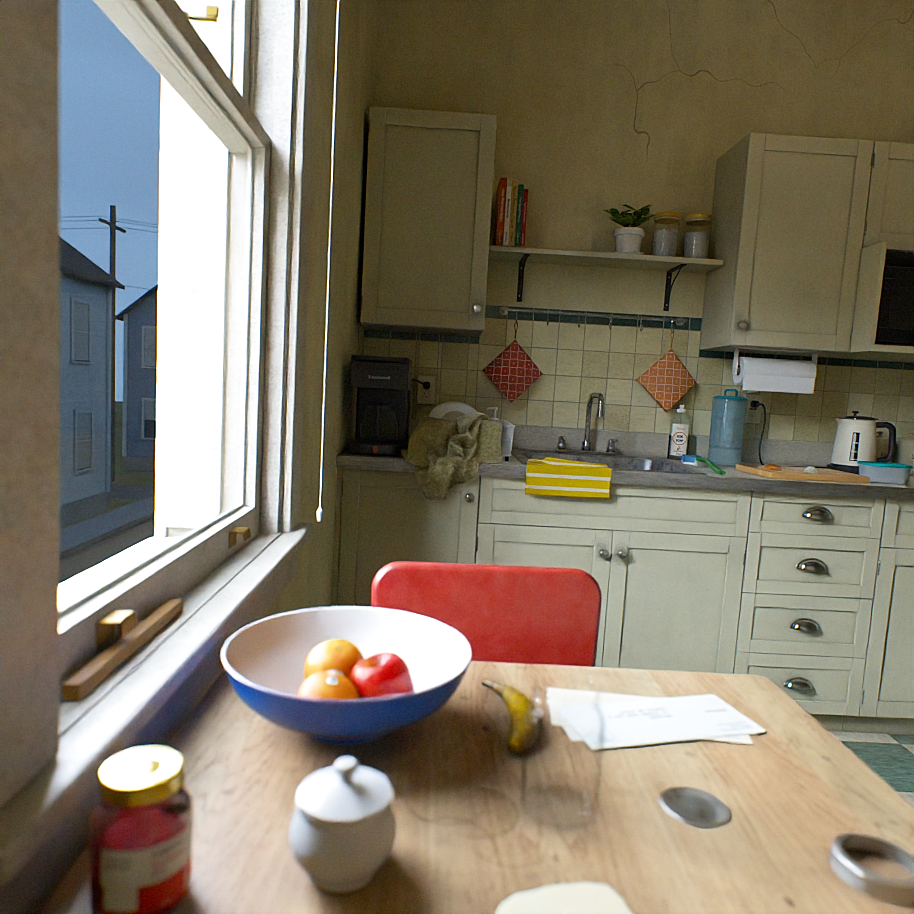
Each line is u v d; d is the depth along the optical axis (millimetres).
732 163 2634
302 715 686
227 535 1264
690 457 2666
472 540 2315
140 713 690
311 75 1468
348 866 535
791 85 2771
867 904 574
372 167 2478
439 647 899
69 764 587
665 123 2777
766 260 2546
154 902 507
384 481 2289
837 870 610
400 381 2271
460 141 2482
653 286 2842
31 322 524
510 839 631
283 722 702
